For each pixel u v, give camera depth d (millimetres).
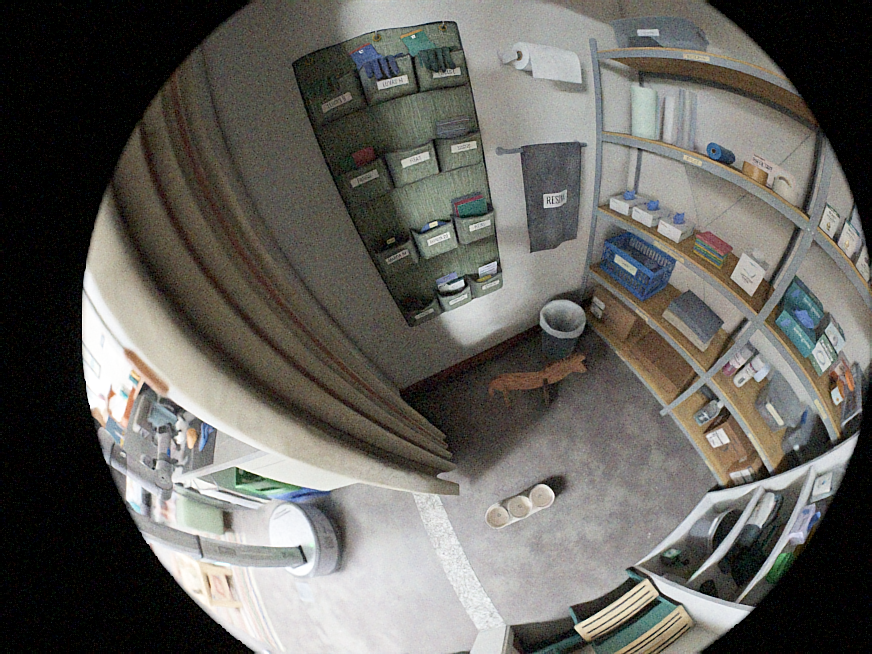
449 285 1001
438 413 1378
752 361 498
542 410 1277
